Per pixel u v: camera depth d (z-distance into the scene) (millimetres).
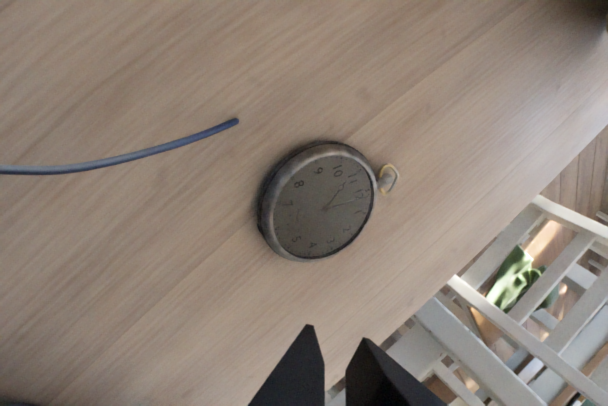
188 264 125
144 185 103
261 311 156
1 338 99
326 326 186
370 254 176
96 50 79
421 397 53
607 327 1156
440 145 164
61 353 113
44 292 101
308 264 157
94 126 88
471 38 141
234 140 112
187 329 139
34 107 78
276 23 100
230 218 126
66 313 108
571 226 911
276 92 111
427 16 125
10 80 73
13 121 77
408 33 125
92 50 79
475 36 141
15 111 76
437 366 1092
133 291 118
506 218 231
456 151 172
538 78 177
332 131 130
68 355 115
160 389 147
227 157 114
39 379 113
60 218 94
